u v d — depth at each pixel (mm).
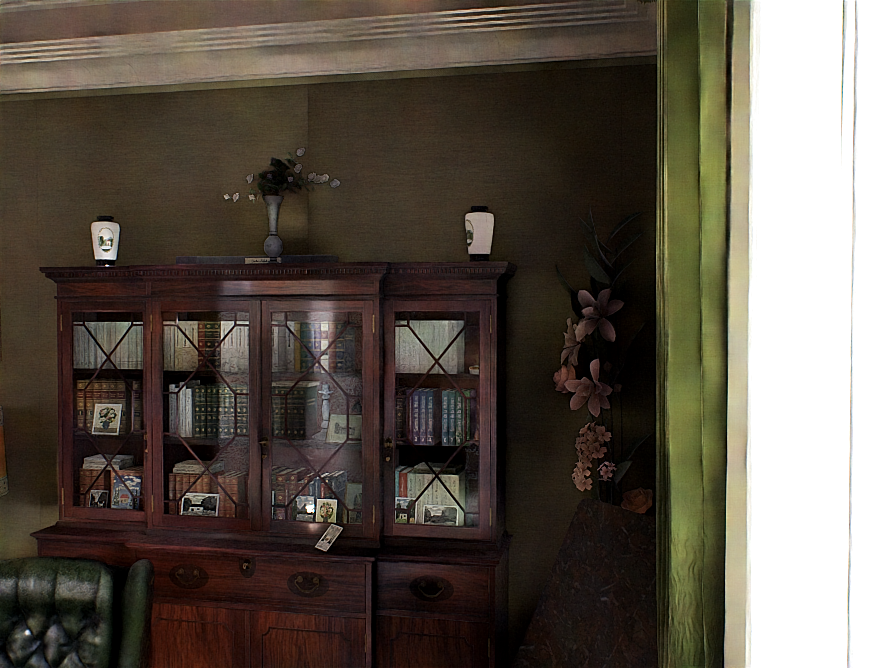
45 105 3903
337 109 3621
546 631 2906
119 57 3647
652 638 2519
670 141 1380
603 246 3062
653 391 3382
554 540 3474
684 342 1389
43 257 3922
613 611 2696
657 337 1641
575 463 3450
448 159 3529
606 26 3250
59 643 2962
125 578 3066
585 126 3413
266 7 3171
